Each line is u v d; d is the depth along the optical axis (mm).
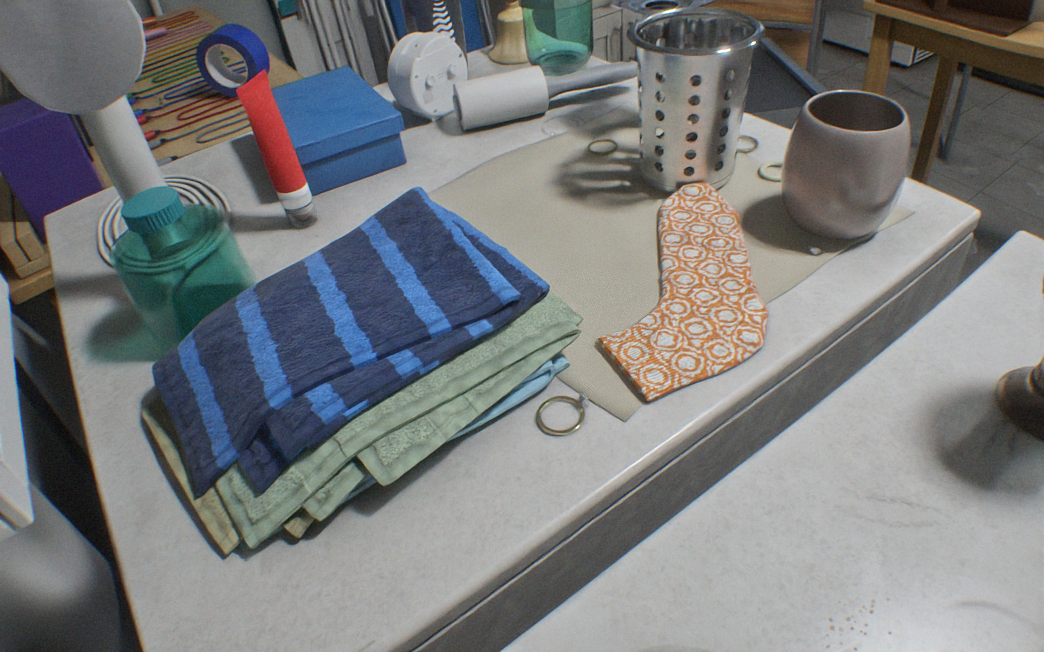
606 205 618
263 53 1164
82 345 545
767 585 337
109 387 503
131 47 378
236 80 1199
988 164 2360
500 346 436
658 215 589
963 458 377
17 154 810
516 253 576
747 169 637
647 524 450
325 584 364
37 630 328
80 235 686
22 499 240
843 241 539
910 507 359
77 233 691
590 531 403
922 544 341
